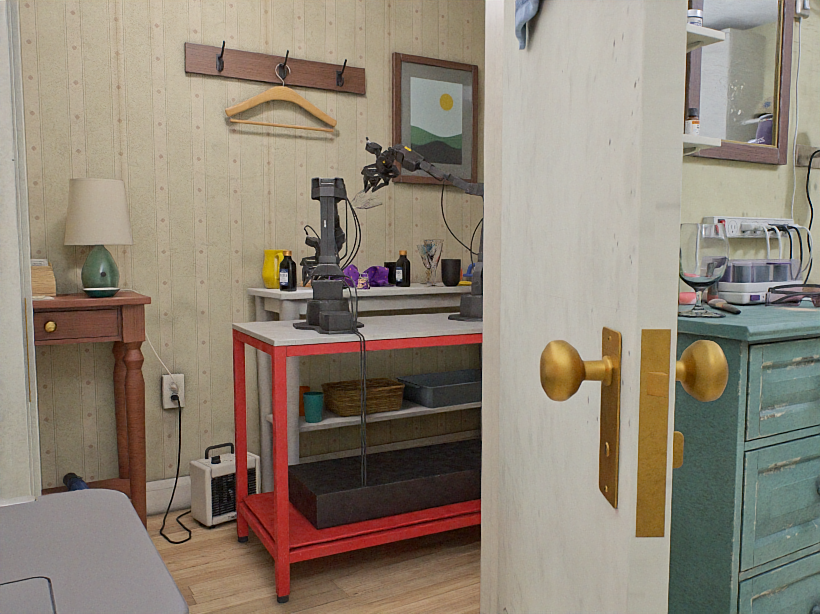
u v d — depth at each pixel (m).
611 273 0.643
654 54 0.555
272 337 1.878
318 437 2.841
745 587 1.223
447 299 2.718
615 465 0.620
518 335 1.222
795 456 1.272
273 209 2.673
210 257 2.565
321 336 1.899
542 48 0.992
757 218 1.837
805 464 1.303
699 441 1.248
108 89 2.350
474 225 3.155
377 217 2.902
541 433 0.999
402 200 2.956
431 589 1.967
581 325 0.759
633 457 0.584
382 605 1.879
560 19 0.869
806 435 1.290
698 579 1.263
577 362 0.620
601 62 0.677
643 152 0.562
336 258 2.117
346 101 2.792
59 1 2.257
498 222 1.517
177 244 2.502
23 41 2.215
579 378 0.620
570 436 0.812
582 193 0.754
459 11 3.030
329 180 2.125
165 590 0.435
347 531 1.996
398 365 3.008
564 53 0.846
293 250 2.726
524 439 1.155
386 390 2.649
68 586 0.441
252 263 2.647
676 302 0.572
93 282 2.203
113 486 2.314
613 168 0.636
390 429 3.011
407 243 2.985
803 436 1.285
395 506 2.115
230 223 2.593
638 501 0.586
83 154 2.326
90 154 2.337
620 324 0.614
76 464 2.387
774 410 1.237
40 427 2.322
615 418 0.620
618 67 0.621
